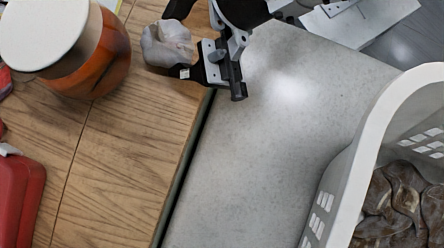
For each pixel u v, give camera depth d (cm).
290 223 52.8
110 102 39.8
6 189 30.6
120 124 39.7
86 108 39.8
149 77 40.1
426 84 27.0
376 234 48.2
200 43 32.0
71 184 39.1
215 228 52.7
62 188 39.1
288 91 54.2
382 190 51.0
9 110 39.7
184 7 37.7
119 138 39.5
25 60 24.1
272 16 29.7
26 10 24.3
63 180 39.2
